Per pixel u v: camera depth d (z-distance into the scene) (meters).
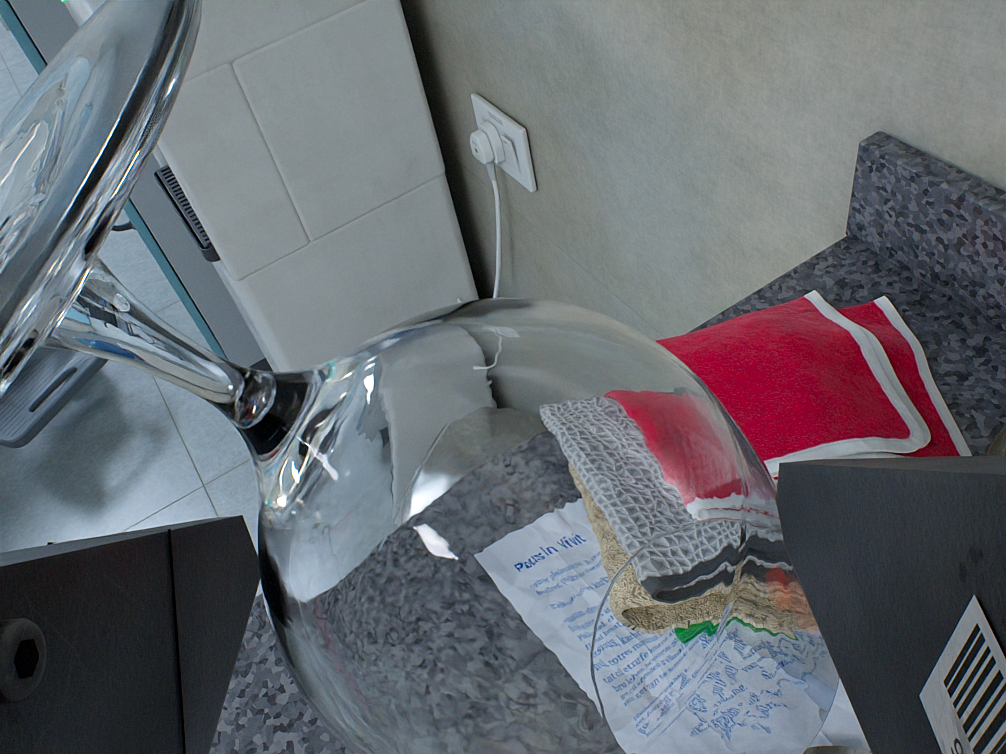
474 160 1.213
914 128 0.526
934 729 0.076
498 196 1.132
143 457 1.838
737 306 0.574
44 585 0.074
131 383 1.998
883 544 0.084
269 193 1.076
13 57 3.337
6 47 3.412
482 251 1.396
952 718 0.072
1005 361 0.506
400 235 1.219
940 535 0.072
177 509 1.728
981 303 0.524
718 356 0.494
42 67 1.321
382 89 1.073
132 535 0.096
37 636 0.067
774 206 0.681
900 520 0.079
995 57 0.458
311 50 0.998
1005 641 0.063
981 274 0.513
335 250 1.176
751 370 0.483
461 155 1.249
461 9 0.997
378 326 1.296
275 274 1.149
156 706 0.092
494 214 1.256
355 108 1.069
